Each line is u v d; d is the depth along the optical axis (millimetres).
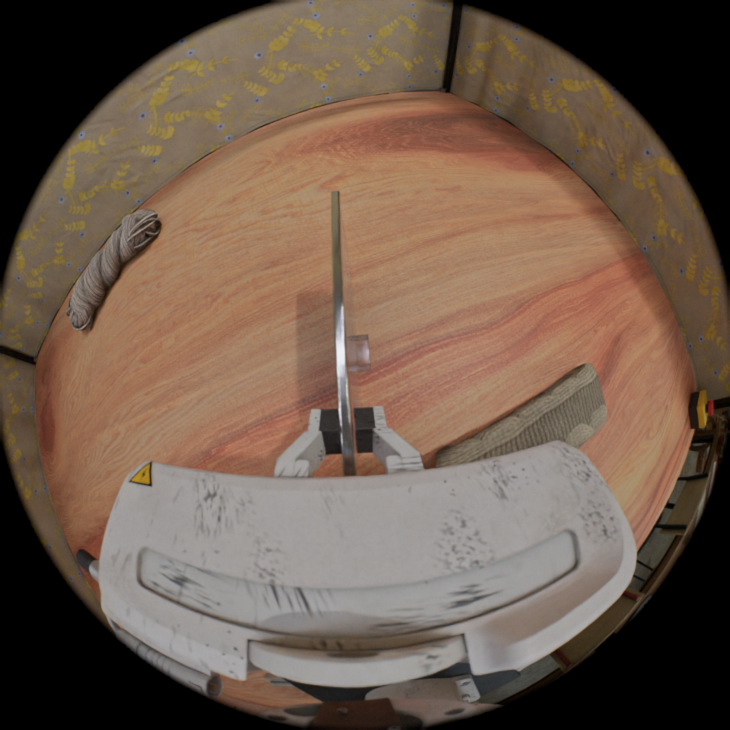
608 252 281
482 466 76
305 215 300
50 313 305
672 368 223
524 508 58
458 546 52
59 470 219
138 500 55
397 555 52
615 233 294
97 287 260
